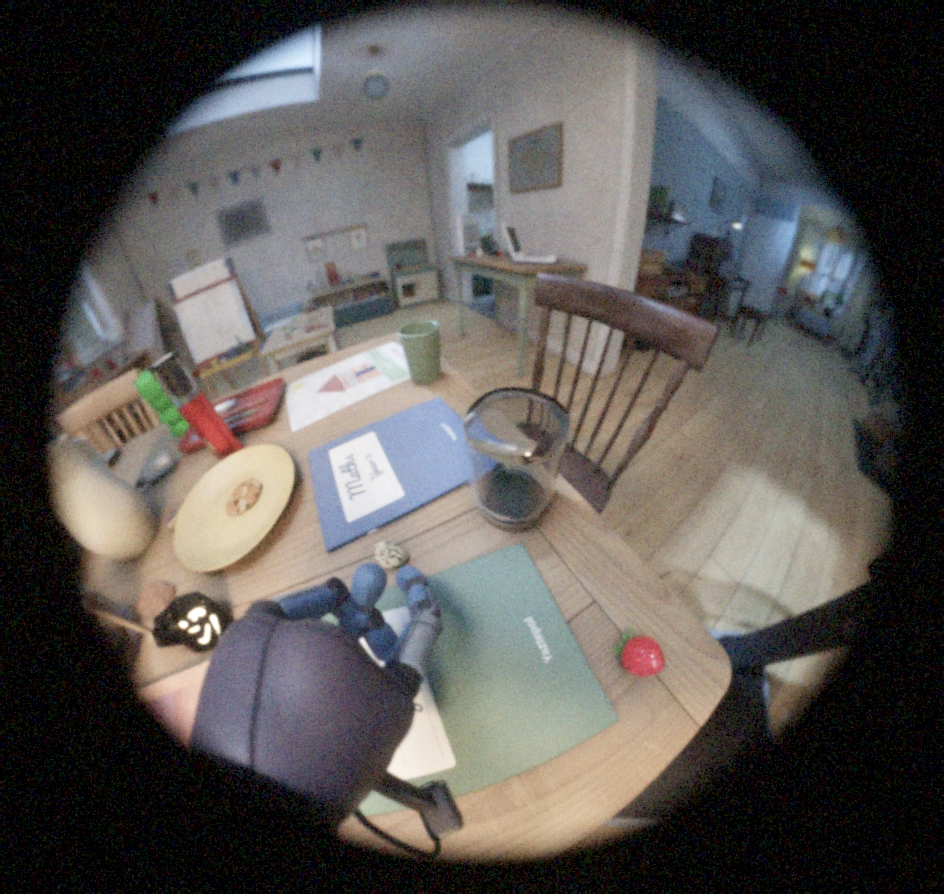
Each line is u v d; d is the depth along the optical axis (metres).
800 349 2.713
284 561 0.234
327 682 0.056
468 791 0.093
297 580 0.220
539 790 0.093
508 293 2.486
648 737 0.109
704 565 0.812
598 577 0.219
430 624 0.121
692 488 1.102
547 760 0.107
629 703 0.132
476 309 3.300
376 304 3.255
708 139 1.508
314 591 0.112
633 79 0.631
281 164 1.905
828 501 0.857
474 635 0.185
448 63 1.136
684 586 0.770
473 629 0.189
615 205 1.175
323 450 0.358
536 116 1.209
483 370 2.032
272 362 1.527
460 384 0.482
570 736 0.119
